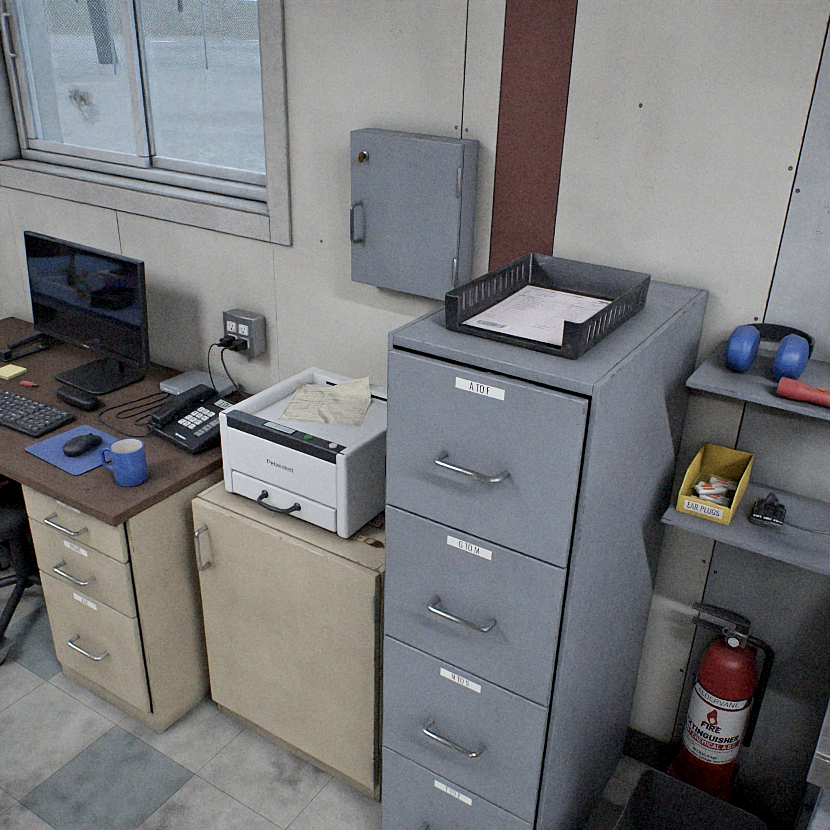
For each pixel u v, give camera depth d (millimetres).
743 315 1733
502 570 1499
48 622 2746
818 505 1766
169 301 2668
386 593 1684
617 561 1679
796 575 1875
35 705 2426
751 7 1530
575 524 1402
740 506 1754
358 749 2093
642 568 1903
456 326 1474
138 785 2191
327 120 2106
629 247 1810
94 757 2267
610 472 1462
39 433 2311
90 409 2458
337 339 2348
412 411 1479
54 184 2743
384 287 2090
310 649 2051
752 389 1545
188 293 2607
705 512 1700
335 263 2255
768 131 1587
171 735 2342
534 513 1416
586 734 1855
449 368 1403
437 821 1862
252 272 2430
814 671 1936
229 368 2630
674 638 2107
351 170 2018
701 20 1580
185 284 2599
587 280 1676
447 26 1850
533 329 1488
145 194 2533
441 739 1697
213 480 2257
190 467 2192
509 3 1759
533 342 1435
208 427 2296
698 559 1992
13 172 2836
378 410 2125
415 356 1437
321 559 1908
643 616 2062
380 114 2019
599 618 1675
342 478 1874
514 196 1909
